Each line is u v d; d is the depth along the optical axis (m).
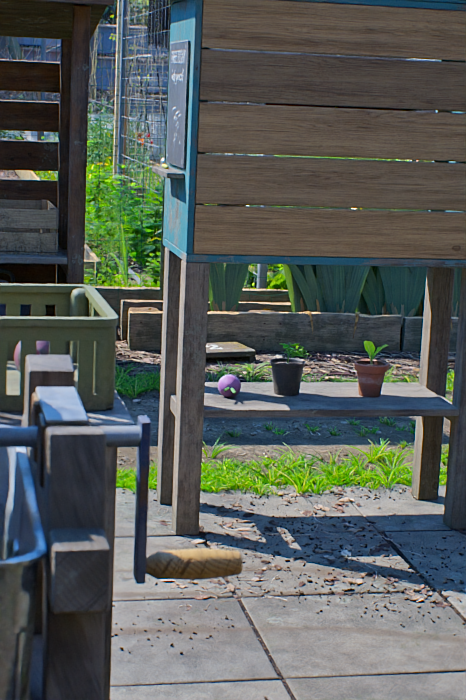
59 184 5.528
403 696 2.575
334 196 3.360
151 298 6.260
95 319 1.739
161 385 3.670
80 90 4.985
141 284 6.654
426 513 3.723
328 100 3.313
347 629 2.886
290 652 2.753
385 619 2.951
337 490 3.899
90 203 10.724
